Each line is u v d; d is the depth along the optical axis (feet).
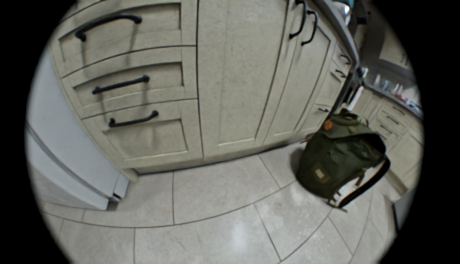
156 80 0.683
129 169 1.286
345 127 0.937
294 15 0.528
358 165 0.754
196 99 0.898
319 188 1.264
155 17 0.377
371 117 1.868
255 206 1.349
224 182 1.672
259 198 1.454
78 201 0.392
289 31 0.648
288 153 2.360
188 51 0.613
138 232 0.803
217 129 1.215
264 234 1.000
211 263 0.700
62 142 0.315
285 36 0.682
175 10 0.391
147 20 0.369
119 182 1.089
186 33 0.519
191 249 0.810
